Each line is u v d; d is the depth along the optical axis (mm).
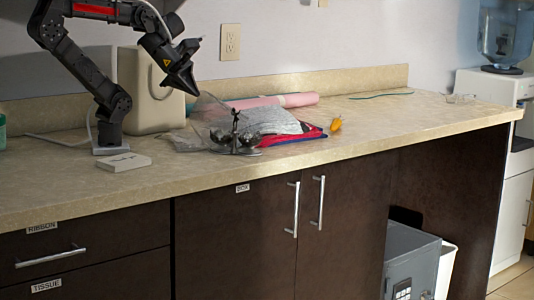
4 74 1690
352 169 1881
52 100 1782
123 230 1404
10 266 1239
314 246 1840
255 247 1684
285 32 2336
